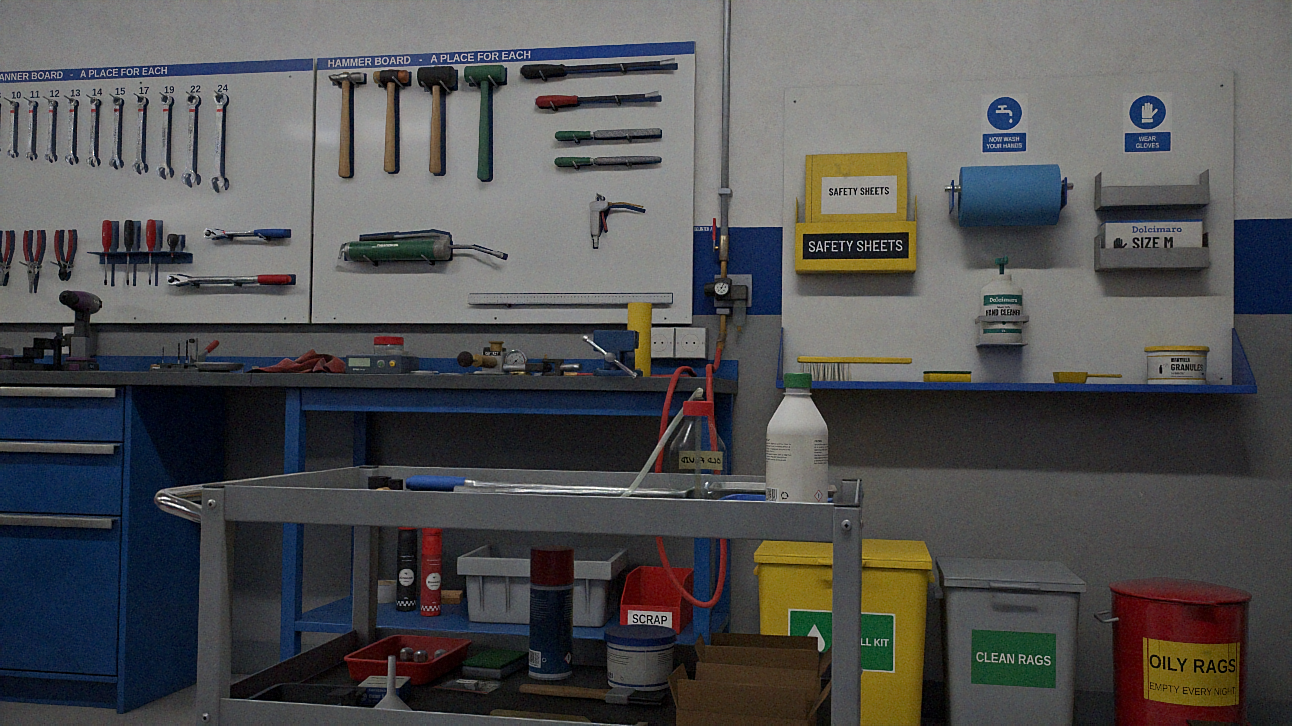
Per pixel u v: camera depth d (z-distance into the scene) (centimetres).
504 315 330.7
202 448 335.8
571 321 326.9
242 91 348.4
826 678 170.7
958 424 309.1
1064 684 261.5
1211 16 300.0
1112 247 294.8
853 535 126.1
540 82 330.7
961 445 308.8
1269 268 295.7
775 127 320.7
